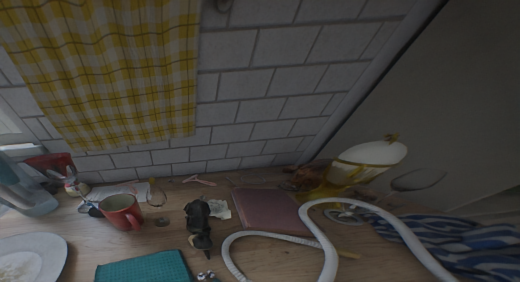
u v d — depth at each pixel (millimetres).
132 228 304
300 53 322
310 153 559
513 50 234
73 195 464
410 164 349
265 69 339
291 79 359
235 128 444
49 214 395
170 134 389
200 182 502
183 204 389
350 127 442
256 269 216
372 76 375
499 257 191
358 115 420
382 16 291
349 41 315
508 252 199
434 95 305
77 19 224
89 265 244
